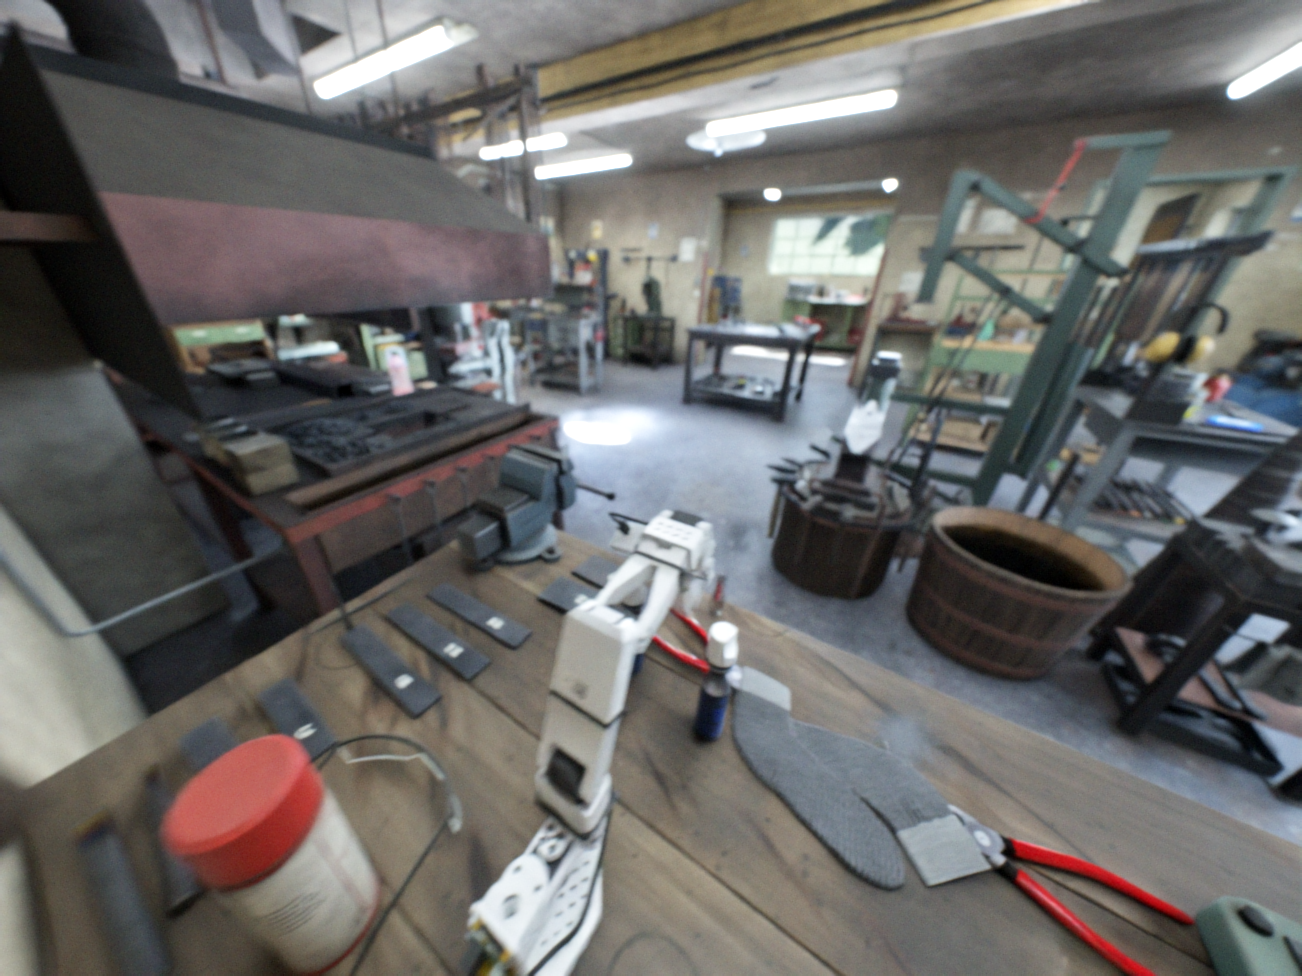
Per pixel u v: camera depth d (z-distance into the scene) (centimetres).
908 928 33.5
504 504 70.8
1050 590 129.8
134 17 131.9
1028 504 236.1
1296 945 30.1
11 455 125.1
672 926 33.5
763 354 745.8
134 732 47.0
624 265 658.8
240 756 26.2
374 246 100.7
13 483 126.7
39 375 125.7
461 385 223.9
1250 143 325.7
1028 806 41.2
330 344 287.5
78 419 134.0
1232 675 132.0
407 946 32.4
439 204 118.0
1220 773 124.5
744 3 214.6
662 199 588.9
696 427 395.1
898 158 439.4
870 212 708.5
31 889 36.7
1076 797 42.0
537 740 46.6
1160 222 256.8
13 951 30.9
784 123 388.4
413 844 38.1
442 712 49.4
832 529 176.7
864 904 34.7
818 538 181.9
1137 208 554.8
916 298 212.7
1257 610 107.9
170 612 165.5
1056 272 267.0
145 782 42.5
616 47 255.3
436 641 58.1
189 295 76.9
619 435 374.1
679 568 36.3
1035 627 137.6
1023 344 298.9
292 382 215.3
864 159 454.5
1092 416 201.2
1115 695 145.0
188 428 159.9
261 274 84.6
